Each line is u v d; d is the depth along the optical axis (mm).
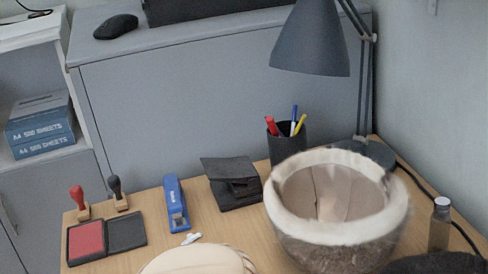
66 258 840
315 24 744
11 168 1572
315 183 872
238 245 878
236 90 1009
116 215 960
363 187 841
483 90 796
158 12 955
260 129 1083
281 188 789
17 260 1744
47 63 1773
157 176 1045
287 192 833
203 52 937
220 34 930
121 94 917
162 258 708
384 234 701
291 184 838
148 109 956
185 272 667
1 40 1364
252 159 1117
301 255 728
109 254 862
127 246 880
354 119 1166
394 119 1119
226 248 731
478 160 866
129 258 860
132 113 946
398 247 863
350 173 850
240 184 963
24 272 1782
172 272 670
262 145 1107
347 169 850
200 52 934
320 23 746
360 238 687
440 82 905
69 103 1711
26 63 1739
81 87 878
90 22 1050
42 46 1731
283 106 1073
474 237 879
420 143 1041
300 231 693
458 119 887
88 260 851
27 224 1686
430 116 973
